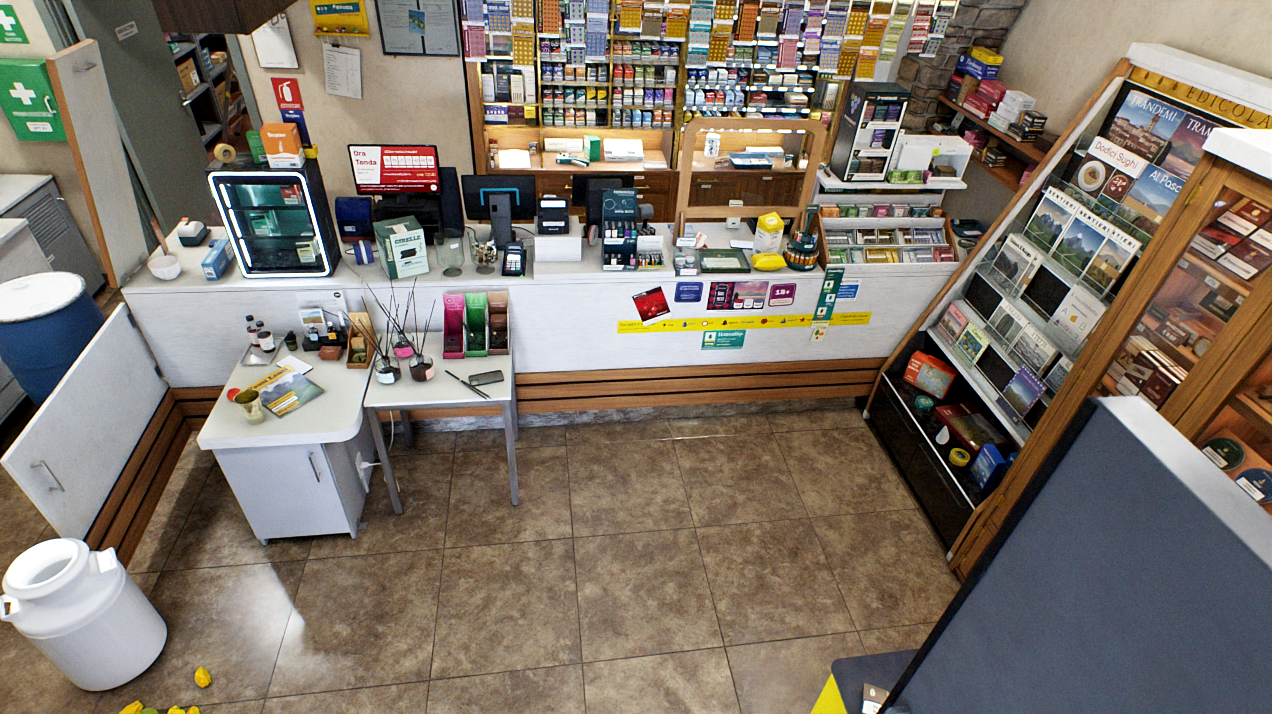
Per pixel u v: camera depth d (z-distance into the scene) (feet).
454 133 14.102
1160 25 9.204
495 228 10.813
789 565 10.284
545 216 10.065
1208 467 1.686
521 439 12.057
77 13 12.097
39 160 13.169
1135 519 1.769
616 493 11.199
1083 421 1.918
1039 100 11.499
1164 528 1.685
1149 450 1.725
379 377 9.237
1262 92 7.475
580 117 14.407
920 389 12.027
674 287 10.712
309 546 9.960
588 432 12.319
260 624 8.937
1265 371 6.133
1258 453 6.797
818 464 12.066
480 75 13.395
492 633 9.071
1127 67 9.212
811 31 10.238
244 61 12.628
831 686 5.912
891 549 10.658
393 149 9.907
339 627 8.983
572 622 9.282
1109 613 1.863
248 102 13.060
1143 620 1.755
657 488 11.350
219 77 25.174
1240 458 6.292
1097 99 9.458
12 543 9.636
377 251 10.608
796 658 9.083
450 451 11.702
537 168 14.904
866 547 10.657
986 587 2.393
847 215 11.368
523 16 9.497
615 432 12.368
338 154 14.008
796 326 11.636
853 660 5.833
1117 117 9.314
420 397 9.166
